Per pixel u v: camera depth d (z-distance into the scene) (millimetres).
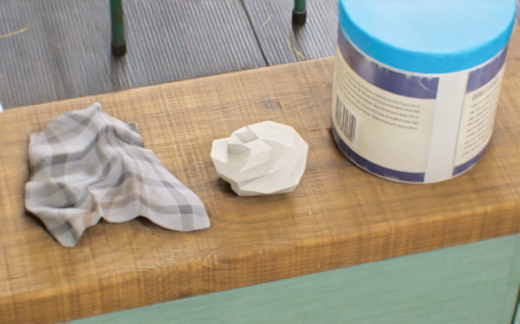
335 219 1105
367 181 1132
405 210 1113
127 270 1066
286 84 1202
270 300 1201
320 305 1224
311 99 1191
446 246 1136
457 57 1038
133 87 2979
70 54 3039
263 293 1193
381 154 1115
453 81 1056
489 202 1121
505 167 1146
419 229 1112
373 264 1204
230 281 1096
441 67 1043
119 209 1092
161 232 1092
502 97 1199
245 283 1102
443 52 1036
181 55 3047
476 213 1118
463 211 1116
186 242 1086
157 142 1154
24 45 3054
